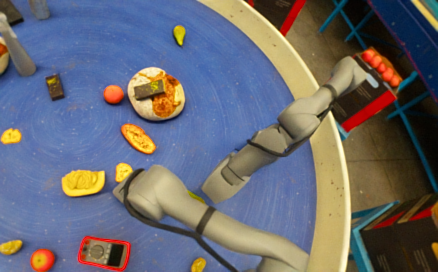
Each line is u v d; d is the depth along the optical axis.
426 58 1.710
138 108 0.759
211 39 1.117
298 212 0.811
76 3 0.978
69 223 0.588
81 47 0.870
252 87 1.040
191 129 0.842
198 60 1.020
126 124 0.756
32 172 0.615
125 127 0.751
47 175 0.625
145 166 0.728
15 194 0.574
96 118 0.753
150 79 0.759
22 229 0.542
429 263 0.675
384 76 1.174
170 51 0.997
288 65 1.107
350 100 1.118
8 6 0.837
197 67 0.998
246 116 0.948
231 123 0.909
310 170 0.917
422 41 1.733
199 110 0.893
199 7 1.223
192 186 0.743
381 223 0.875
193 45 1.058
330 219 0.769
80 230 0.588
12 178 0.589
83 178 0.613
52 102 0.730
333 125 0.911
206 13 1.213
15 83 0.718
